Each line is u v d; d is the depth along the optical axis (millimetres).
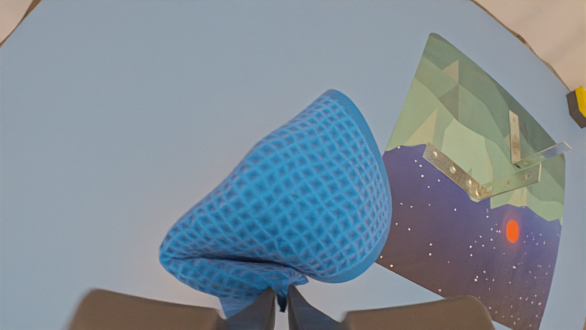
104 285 207
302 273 152
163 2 310
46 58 256
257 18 325
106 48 276
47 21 270
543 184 349
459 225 293
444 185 304
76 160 234
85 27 279
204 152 264
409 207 287
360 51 339
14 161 214
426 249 277
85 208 224
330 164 137
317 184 131
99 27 282
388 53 348
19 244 193
